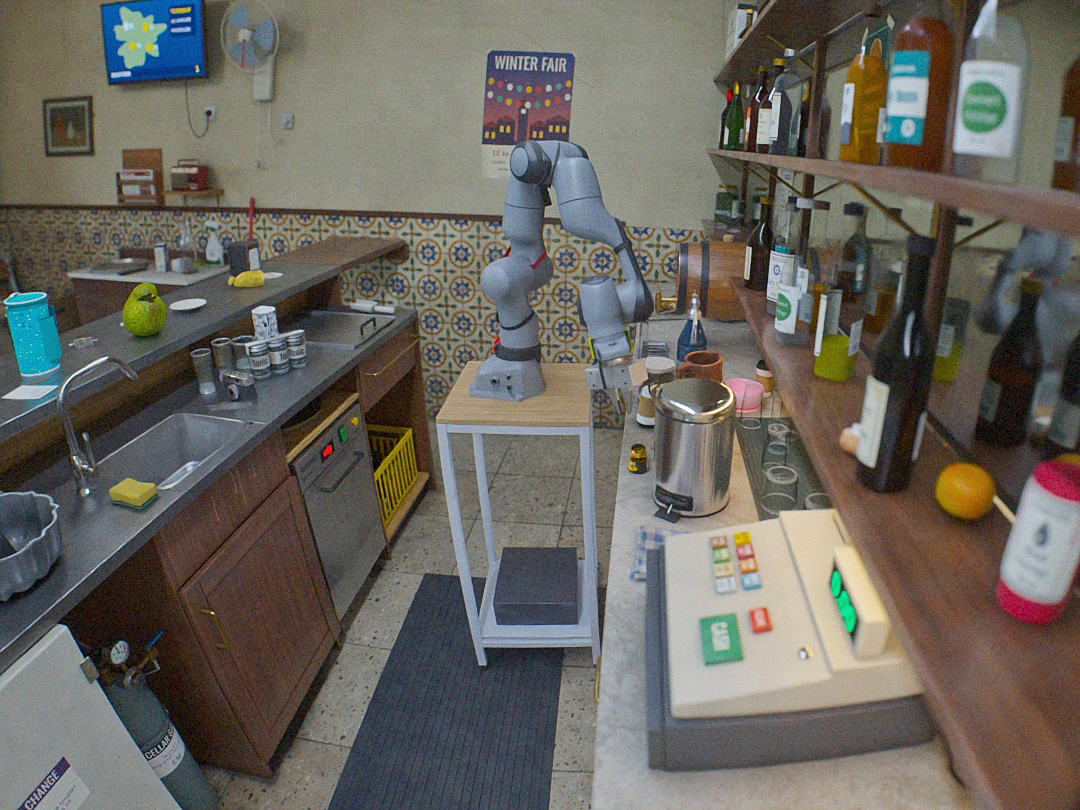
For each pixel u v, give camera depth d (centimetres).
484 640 154.4
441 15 265.8
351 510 165.9
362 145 274.2
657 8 284.1
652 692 62.7
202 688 89.0
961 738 34.3
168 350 117.1
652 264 316.3
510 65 278.7
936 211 88.1
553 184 134.4
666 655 68.1
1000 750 32.9
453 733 130.3
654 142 301.0
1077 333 56.9
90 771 49.6
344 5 253.9
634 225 309.7
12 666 43.1
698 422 111.9
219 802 87.1
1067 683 38.6
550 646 159.6
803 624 68.9
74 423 94.5
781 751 61.1
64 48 217.4
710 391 119.7
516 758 127.6
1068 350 58.2
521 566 176.6
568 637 162.7
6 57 206.9
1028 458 63.5
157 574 81.0
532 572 174.7
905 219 103.9
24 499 60.7
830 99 154.9
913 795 57.7
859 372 108.6
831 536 85.9
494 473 270.7
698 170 308.2
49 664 48.3
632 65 289.4
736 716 59.6
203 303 146.1
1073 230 29.5
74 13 214.1
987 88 56.2
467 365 169.3
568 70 284.5
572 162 132.1
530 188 141.4
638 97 294.0
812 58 176.1
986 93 56.4
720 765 60.3
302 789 99.4
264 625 109.5
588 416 147.6
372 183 280.0
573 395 158.9
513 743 132.2
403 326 213.9
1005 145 57.0
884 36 115.3
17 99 215.5
